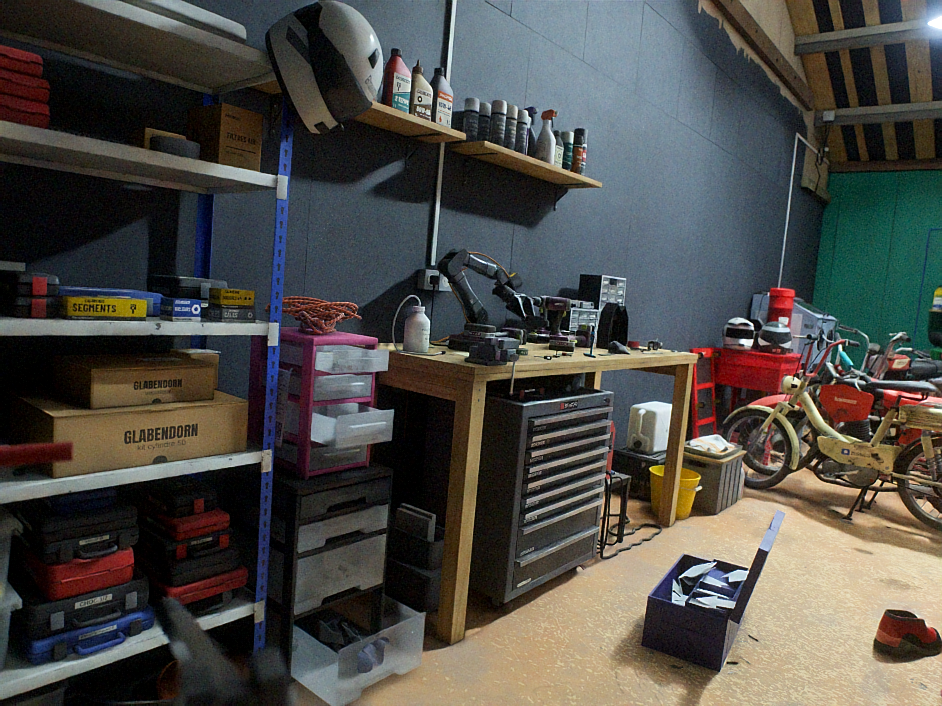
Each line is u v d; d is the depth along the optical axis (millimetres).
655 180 4385
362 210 2536
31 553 1551
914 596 2911
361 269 2570
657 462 4004
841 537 3649
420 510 2566
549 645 2282
